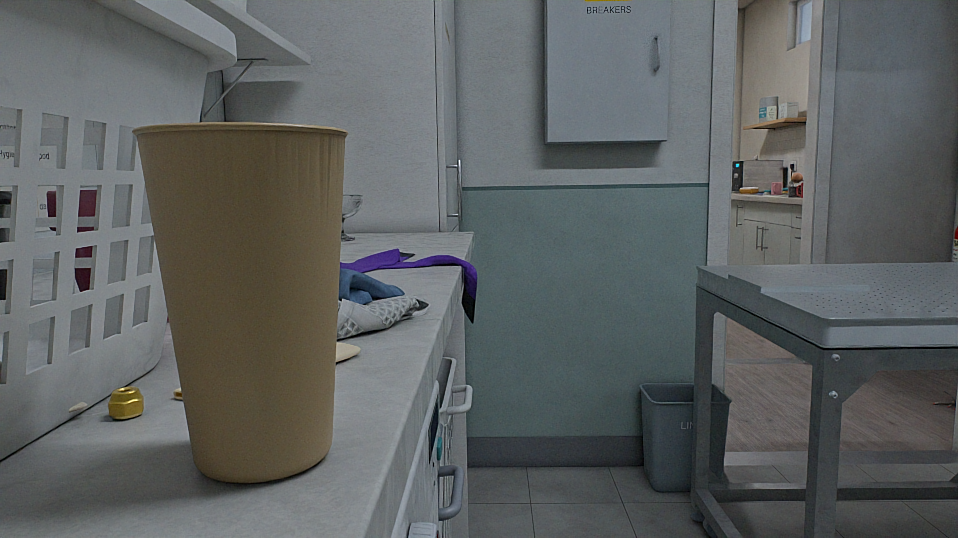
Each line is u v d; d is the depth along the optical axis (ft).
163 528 0.823
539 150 7.480
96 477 0.970
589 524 6.618
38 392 1.093
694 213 7.536
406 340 1.780
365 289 2.035
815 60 11.600
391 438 1.100
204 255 0.857
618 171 7.493
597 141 7.139
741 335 14.397
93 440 1.112
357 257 3.780
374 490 0.917
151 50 1.296
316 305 0.934
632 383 7.814
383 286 2.074
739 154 21.939
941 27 11.330
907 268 5.986
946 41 11.358
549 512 6.869
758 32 20.250
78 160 1.109
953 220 11.756
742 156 21.678
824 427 4.051
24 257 1.008
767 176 18.239
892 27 11.346
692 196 7.512
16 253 0.988
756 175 18.241
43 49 0.981
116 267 1.759
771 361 12.338
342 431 1.135
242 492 0.916
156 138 0.843
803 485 6.583
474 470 7.895
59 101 1.037
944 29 11.333
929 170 11.650
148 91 1.308
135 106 1.267
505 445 7.928
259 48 4.619
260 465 0.923
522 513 6.858
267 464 0.926
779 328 4.594
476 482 7.580
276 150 0.850
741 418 9.453
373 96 5.470
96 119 1.144
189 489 0.927
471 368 7.830
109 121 1.185
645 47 6.996
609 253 7.616
